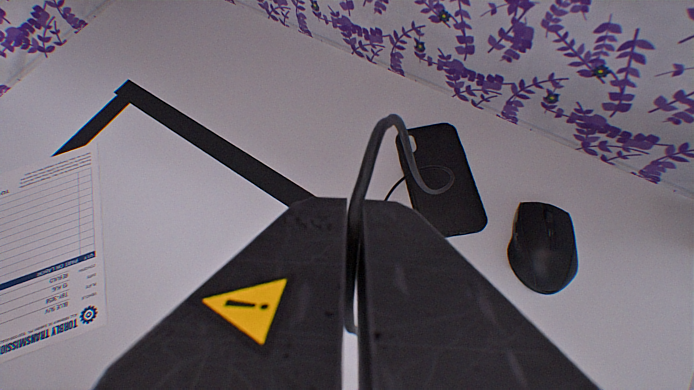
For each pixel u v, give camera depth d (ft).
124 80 1.897
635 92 1.143
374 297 0.211
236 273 0.227
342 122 1.648
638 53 1.046
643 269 1.260
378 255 0.250
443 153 1.486
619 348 1.168
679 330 1.173
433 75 1.603
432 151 1.495
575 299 1.242
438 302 0.211
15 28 1.851
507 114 1.536
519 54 1.272
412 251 0.256
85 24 2.112
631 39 1.027
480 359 0.176
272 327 0.187
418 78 1.676
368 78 1.741
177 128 1.726
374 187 1.495
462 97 1.610
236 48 1.915
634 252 1.287
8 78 1.929
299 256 0.245
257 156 1.616
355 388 1.194
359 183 0.313
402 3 1.384
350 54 1.817
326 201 0.320
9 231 1.573
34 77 1.975
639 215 1.340
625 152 1.347
